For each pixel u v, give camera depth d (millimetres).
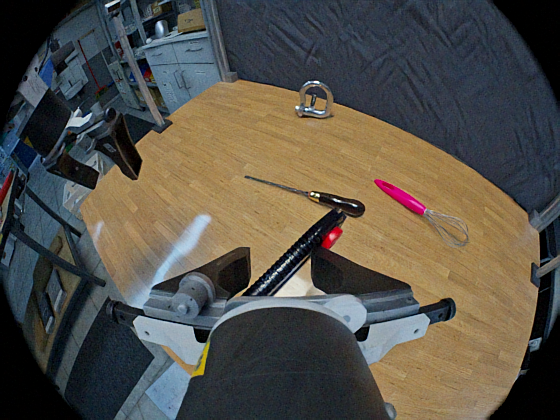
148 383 724
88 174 198
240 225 409
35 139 79
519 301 240
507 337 207
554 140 167
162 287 91
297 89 654
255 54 624
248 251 157
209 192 457
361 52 432
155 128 607
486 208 383
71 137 121
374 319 79
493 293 275
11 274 947
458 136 430
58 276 808
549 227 515
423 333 73
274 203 430
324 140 519
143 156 553
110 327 882
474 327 251
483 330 241
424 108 442
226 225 411
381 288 94
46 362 418
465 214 382
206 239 398
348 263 129
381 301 87
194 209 436
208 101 677
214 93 707
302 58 543
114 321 73
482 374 185
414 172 452
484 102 306
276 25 486
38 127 77
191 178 484
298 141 522
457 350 237
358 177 452
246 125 573
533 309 208
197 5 1022
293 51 539
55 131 98
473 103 333
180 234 406
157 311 77
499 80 232
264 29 520
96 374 671
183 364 272
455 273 318
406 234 374
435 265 334
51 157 113
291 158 492
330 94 493
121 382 688
